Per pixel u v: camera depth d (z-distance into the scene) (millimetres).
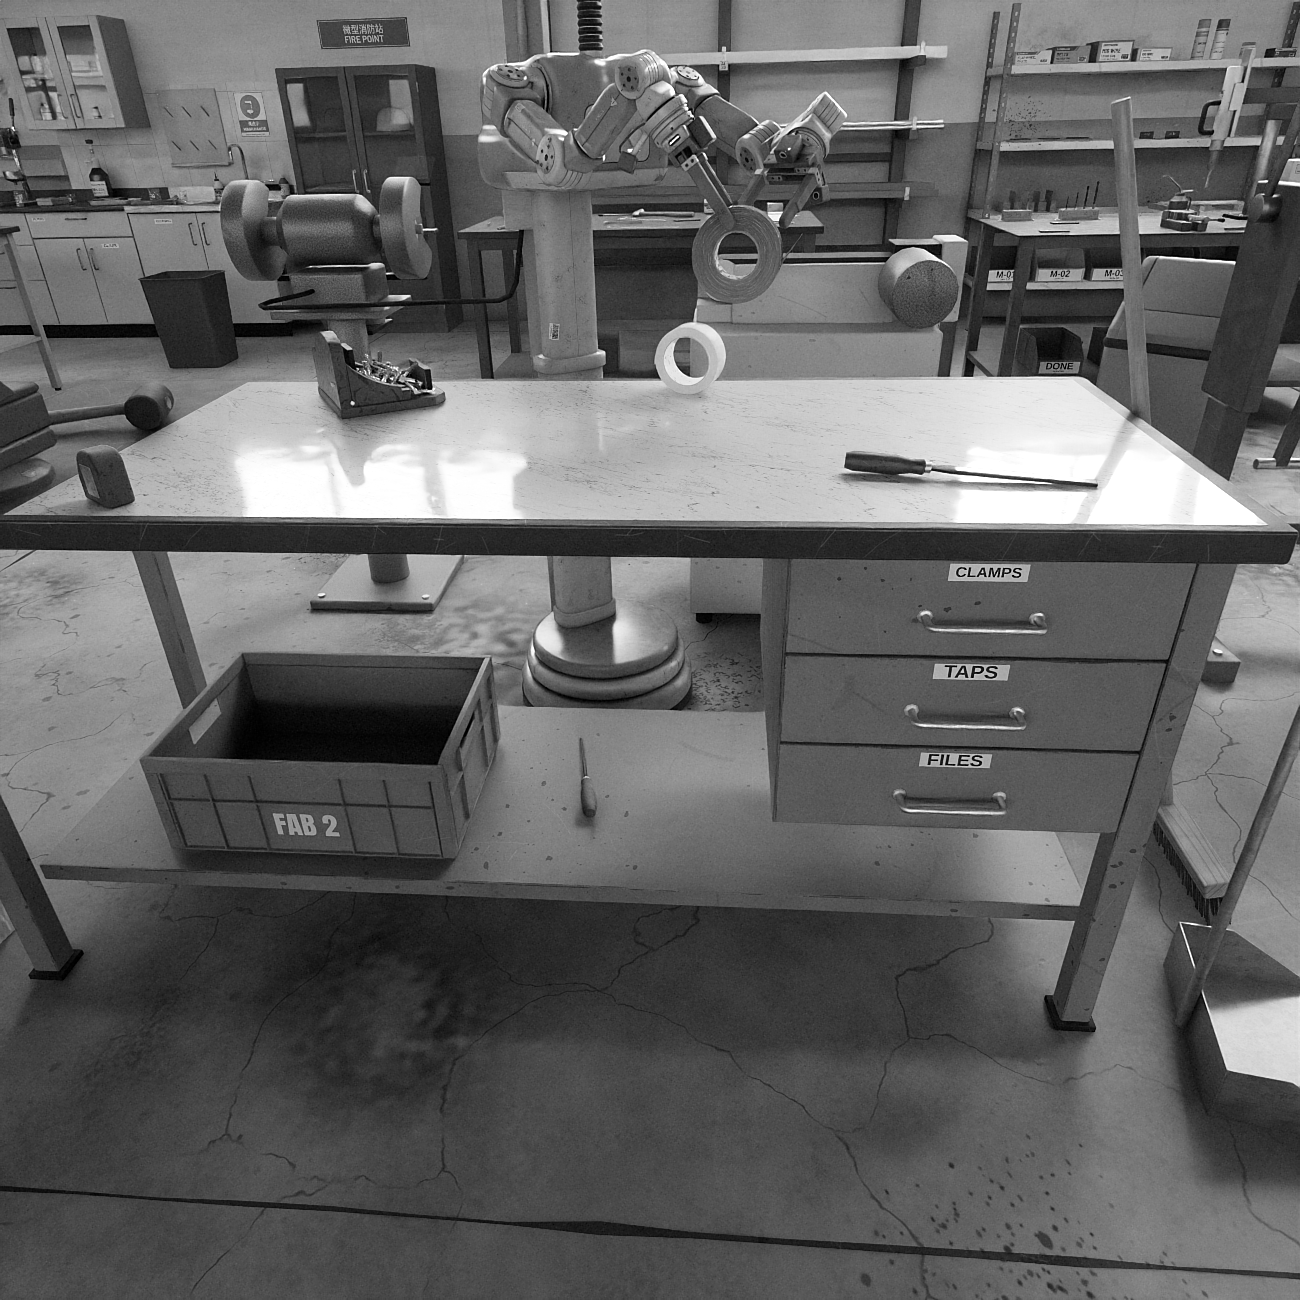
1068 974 1411
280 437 1371
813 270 2253
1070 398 1464
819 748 1207
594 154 1381
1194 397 2796
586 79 1554
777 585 1277
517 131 1492
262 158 6429
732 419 1402
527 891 1514
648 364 4707
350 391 1439
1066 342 4508
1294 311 2144
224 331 5702
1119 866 1279
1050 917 1454
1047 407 1422
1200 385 2773
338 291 2399
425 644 2565
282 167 6447
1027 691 1141
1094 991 1402
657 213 4490
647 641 2180
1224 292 2733
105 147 6471
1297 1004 1470
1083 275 5950
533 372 2226
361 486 1174
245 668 1803
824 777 1230
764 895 1478
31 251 6289
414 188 2355
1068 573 1060
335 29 6018
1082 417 1371
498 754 1820
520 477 1191
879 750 1202
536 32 1883
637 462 1233
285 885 1550
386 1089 1377
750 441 1303
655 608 2328
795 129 1422
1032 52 5435
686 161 1294
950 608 1093
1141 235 3884
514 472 1208
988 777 1209
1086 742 1171
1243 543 996
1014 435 1301
